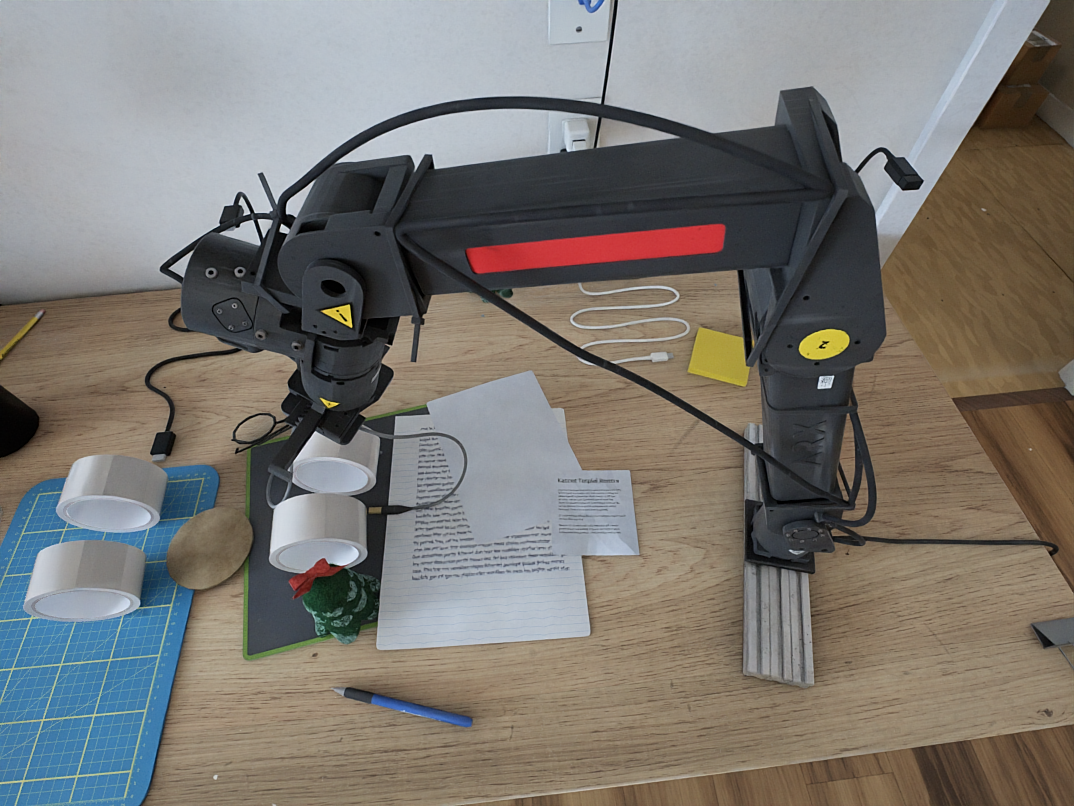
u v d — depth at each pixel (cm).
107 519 62.7
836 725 51.3
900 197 86.3
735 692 53.1
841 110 75.2
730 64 68.9
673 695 53.1
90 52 60.7
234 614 58.4
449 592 58.8
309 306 30.0
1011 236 198.3
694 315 80.8
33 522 64.6
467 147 74.6
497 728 51.9
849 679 53.4
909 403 71.2
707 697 52.9
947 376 163.9
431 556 61.0
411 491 65.5
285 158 73.2
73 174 71.9
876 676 53.5
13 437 69.3
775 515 47.9
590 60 67.0
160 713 52.9
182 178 74.0
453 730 51.9
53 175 71.7
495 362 76.8
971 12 66.2
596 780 49.4
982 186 215.2
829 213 21.6
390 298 29.9
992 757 110.2
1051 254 192.6
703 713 52.2
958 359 167.4
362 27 61.7
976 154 227.5
